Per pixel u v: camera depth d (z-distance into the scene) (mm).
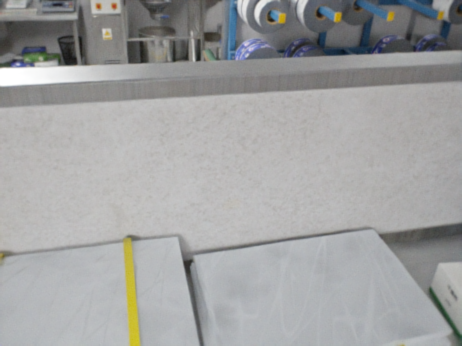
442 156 778
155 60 5013
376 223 829
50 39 5291
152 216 702
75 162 622
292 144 691
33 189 629
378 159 748
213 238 755
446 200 840
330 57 684
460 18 2912
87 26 5310
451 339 686
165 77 590
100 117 596
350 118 691
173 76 594
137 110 603
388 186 786
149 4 4441
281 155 697
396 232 849
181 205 704
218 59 3306
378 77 662
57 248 692
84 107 584
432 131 743
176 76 594
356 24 2923
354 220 811
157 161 652
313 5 2619
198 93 609
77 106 581
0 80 559
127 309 570
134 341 531
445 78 691
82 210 666
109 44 4730
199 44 5269
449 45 3358
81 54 5055
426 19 3199
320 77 640
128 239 687
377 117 702
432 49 3079
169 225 719
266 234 779
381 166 757
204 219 729
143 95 593
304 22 2661
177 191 688
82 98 576
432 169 789
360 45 3156
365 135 715
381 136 723
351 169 746
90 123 597
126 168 646
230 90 618
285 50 2962
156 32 5242
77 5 4885
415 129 732
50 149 604
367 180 767
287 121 667
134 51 5591
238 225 753
